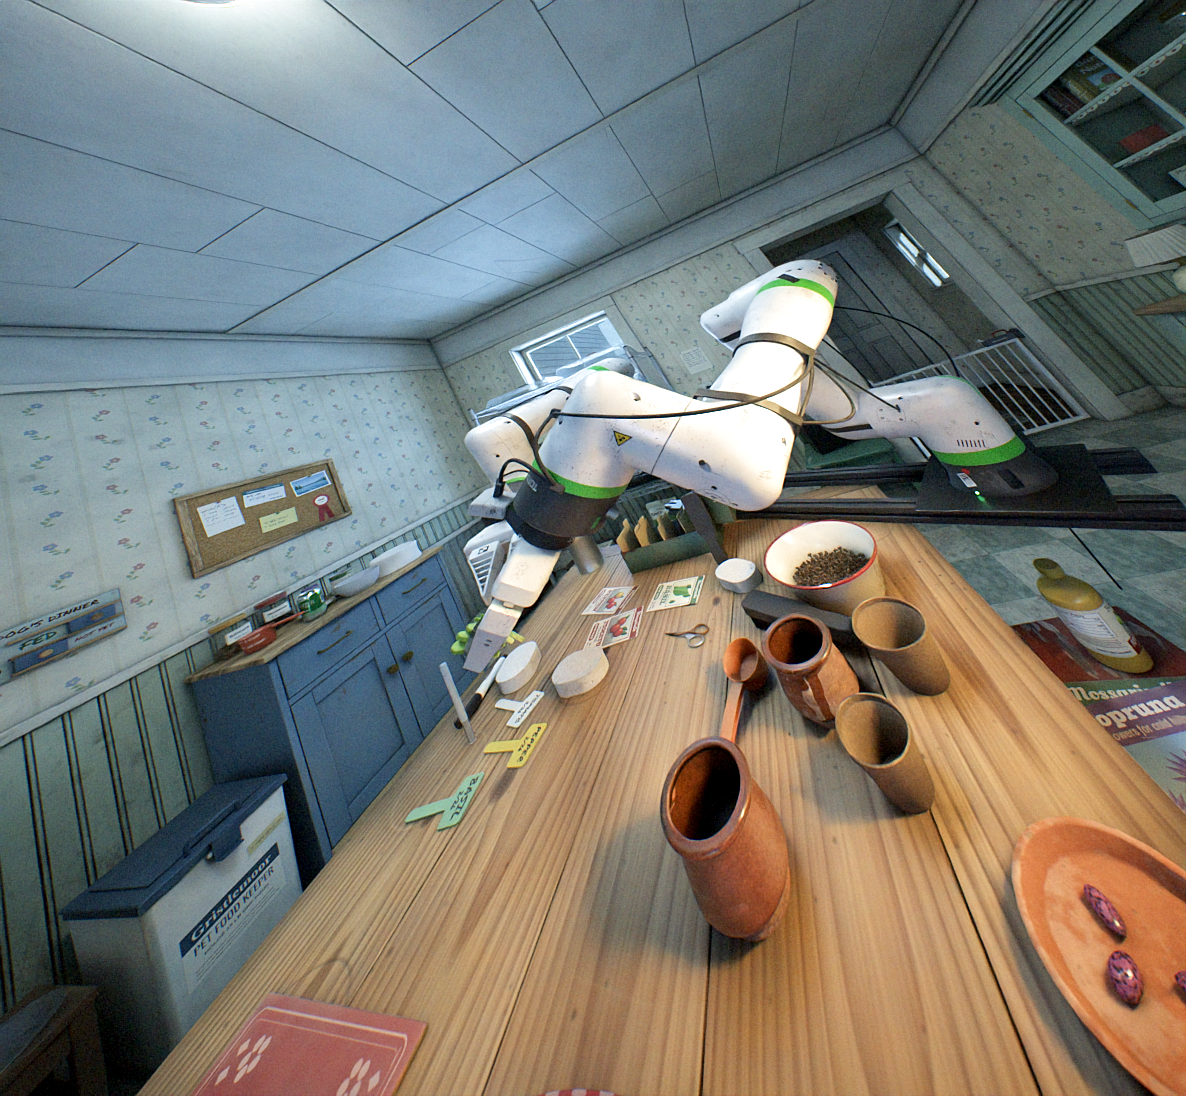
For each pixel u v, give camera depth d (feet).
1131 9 2.939
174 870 2.746
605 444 1.060
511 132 4.258
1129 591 3.265
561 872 1.120
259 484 5.371
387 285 6.529
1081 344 6.297
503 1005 0.897
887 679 1.329
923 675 1.220
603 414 1.037
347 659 4.155
